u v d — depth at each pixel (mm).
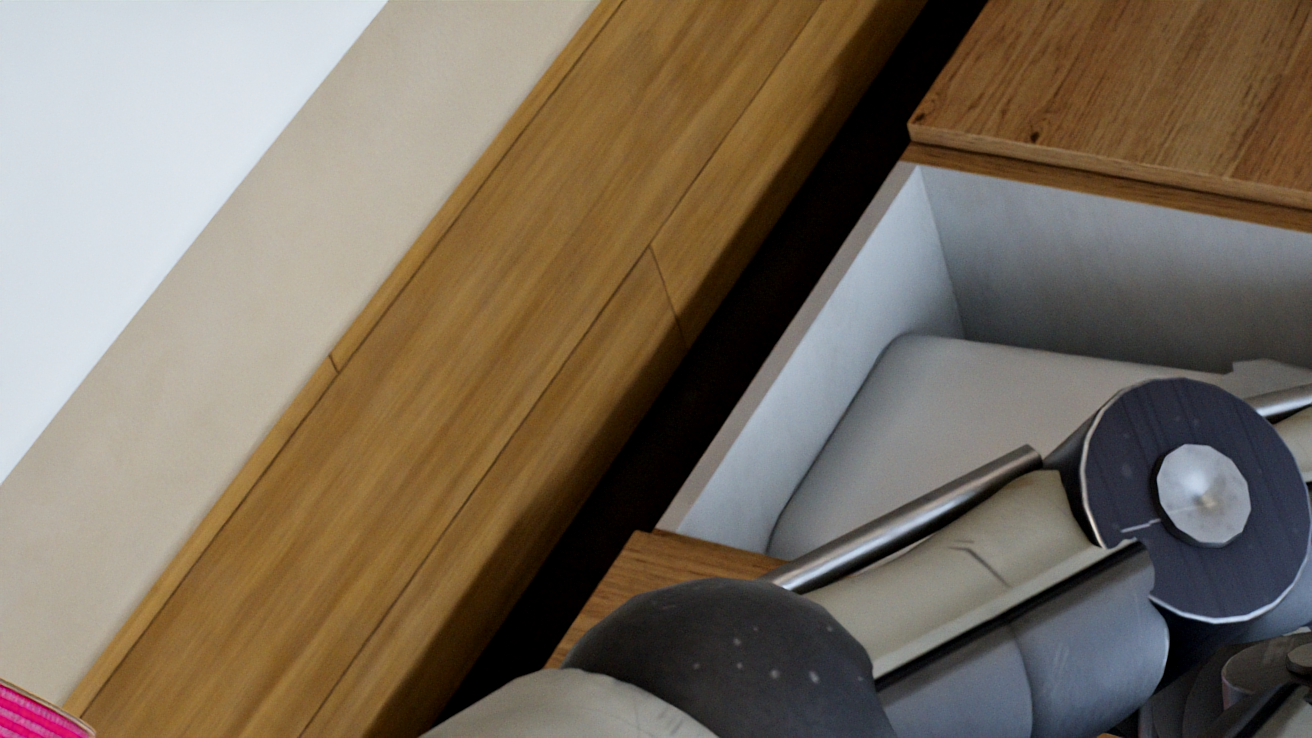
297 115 908
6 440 830
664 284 2409
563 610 2299
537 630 2291
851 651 160
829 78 2561
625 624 159
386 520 2164
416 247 2136
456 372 2201
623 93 2313
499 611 2300
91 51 830
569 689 154
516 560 2307
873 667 160
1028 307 2516
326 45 913
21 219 819
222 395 904
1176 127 2381
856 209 2517
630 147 2334
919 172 2462
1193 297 2409
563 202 2274
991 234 2475
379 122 941
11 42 804
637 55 2319
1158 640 168
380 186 948
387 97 942
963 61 2498
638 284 2377
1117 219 2390
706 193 2435
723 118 2436
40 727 656
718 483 2289
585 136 2282
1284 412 183
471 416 2226
